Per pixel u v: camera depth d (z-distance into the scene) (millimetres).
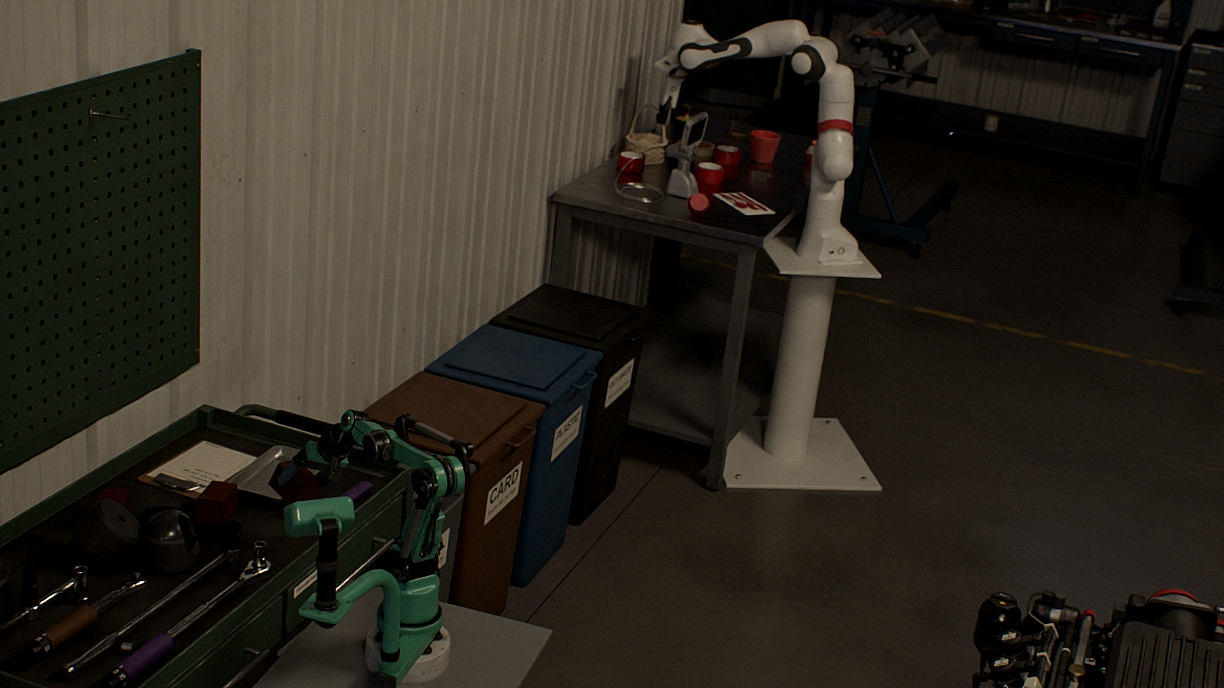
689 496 5107
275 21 3319
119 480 3031
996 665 2945
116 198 2892
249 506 2991
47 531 2833
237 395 3535
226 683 2559
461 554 3972
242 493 2998
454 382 4234
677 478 5217
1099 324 7041
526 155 4781
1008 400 6125
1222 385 6509
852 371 6231
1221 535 5247
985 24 9101
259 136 3334
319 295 3740
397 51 3849
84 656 2458
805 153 5627
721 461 5105
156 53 2972
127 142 2884
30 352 2766
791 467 5354
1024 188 9038
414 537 2513
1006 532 5107
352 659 2697
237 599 2694
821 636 4413
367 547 3026
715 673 4190
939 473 5459
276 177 3462
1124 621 3063
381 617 2646
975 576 4819
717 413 5053
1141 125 9668
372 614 2831
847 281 7222
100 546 2696
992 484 5423
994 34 9095
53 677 2440
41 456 2930
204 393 3392
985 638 3177
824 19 10094
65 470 2997
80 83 2724
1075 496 5404
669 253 6264
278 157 3451
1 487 2813
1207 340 6995
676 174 5064
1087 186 9225
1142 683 2813
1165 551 5100
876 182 8827
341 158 3727
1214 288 7148
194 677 2525
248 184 3361
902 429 5768
